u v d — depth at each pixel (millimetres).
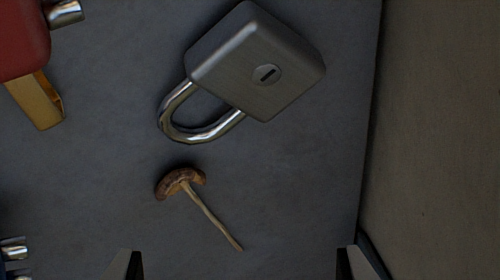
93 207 310
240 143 315
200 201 323
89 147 288
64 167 290
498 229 252
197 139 295
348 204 368
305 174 342
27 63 191
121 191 310
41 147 280
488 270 265
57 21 196
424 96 287
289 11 277
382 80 323
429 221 308
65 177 294
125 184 308
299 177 342
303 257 385
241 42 254
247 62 261
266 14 260
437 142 285
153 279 356
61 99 268
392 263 361
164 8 258
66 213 307
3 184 285
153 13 258
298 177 342
